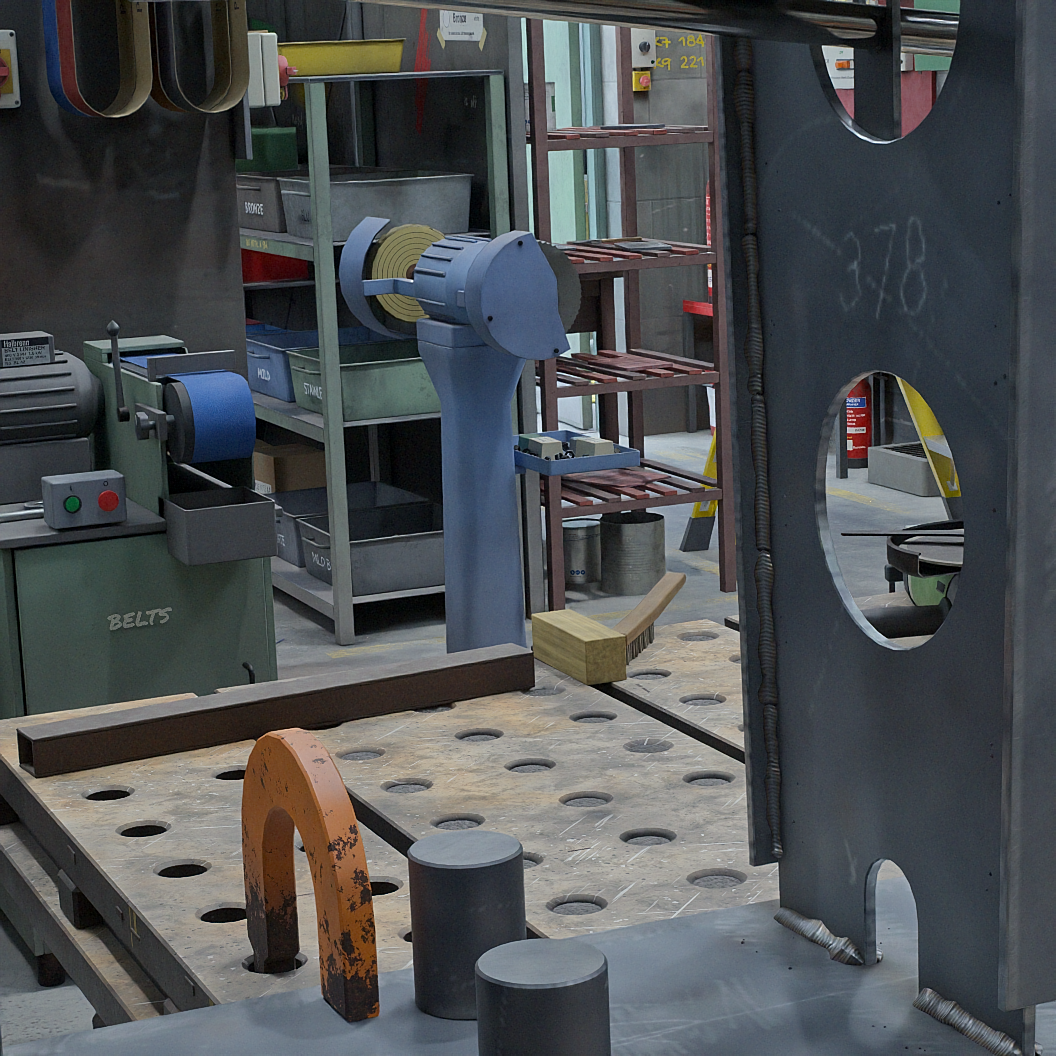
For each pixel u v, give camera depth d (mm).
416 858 1691
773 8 1588
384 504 7244
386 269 4989
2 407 4153
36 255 4451
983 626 1576
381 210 6296
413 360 6389
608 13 1544
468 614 4803
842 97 8893
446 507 4837
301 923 1969
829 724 1772
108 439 4282
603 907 1987
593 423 9936
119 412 4057
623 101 7015
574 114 9501
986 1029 1622
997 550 1552
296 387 6637
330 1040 1668
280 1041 1669
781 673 1830
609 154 9414
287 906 1855
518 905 1699
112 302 4521
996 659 1567
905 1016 1669
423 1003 1707
